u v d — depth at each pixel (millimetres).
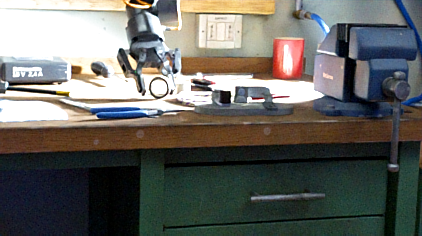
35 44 1996
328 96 1611
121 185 1877
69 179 2076
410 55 1478
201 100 1617
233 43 2106
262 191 1555
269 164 1550
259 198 1508
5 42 1974
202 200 1522
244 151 1533
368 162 1612
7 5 1934
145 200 1457
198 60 2103
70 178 2076
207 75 1962
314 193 1543
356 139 1508
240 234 1557
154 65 1698
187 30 2102
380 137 1522
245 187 1543
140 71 1660
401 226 1623
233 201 1541
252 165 1540
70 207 2089
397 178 1607
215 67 2120
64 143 1349
